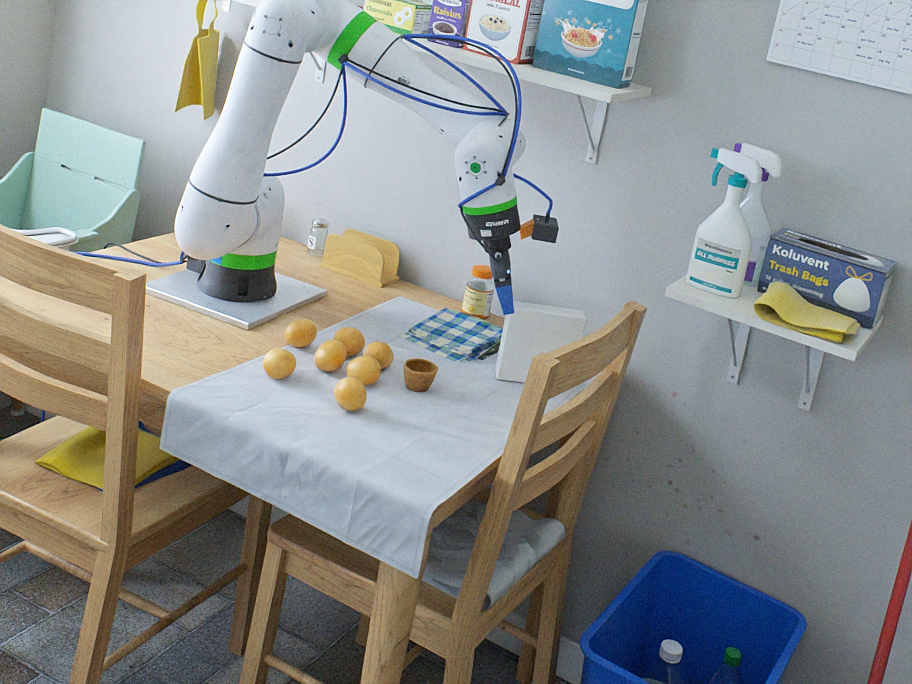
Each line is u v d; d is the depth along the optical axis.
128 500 1.908
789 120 2.138
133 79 2.862
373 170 2.573
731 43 2.171
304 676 2.048
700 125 2.217
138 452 2.186
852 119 2.086
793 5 2.103
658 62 2.241
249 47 1.953
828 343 1.887
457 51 2.217
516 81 2.070
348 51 2.106
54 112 2.763
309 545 2.007
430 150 2.500
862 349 1.924
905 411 2.104
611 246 2.331
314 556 1.986
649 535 2.365
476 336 2.264
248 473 1.784
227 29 2.713
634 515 2.376
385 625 1.739
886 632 2.005
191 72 2.706
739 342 2.227
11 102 2.908
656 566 2.271
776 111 2.147
